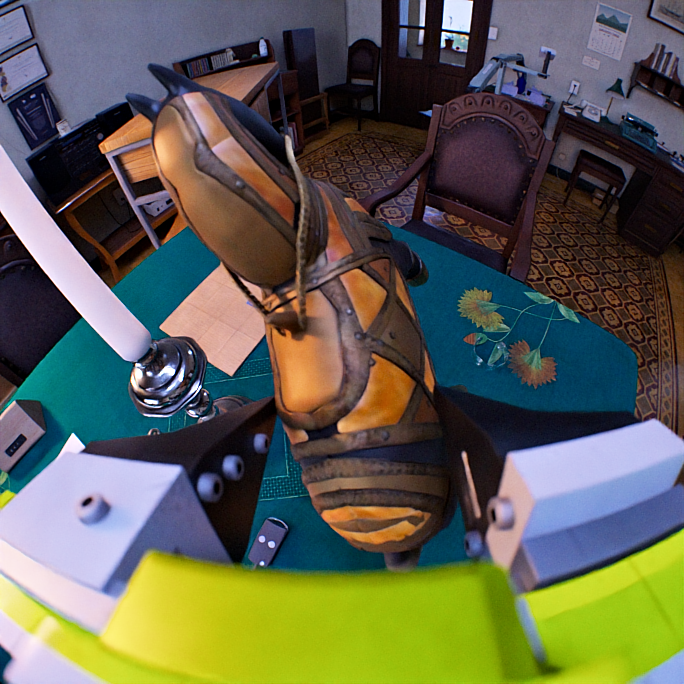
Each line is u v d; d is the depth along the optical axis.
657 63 0.948
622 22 0.963
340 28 2.271
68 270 0.143
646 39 0.933
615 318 1.418
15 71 0.659
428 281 0.579
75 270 0.148
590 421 0.052
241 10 1.476
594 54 1.328
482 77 1.536
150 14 1.050
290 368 0.101
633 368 0.441
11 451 0.367
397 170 2.311
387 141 2.695
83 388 0.474
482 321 0.523
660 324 1.380
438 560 0.323
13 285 0.503
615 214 2.065
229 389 0.469
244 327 0.530
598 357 0.465
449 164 0.942
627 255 1.742
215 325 0.536
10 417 0.364
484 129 0.793
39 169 0.961
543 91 1.866
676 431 1.008
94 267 1.780
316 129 2.740
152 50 1.244
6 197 0.091
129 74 1.241
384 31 2.175
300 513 0.366
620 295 1.516
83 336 0.545
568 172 2.268
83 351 0.522
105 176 1.260
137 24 1.040
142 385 0.246
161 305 0.578
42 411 0.444
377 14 2.055
